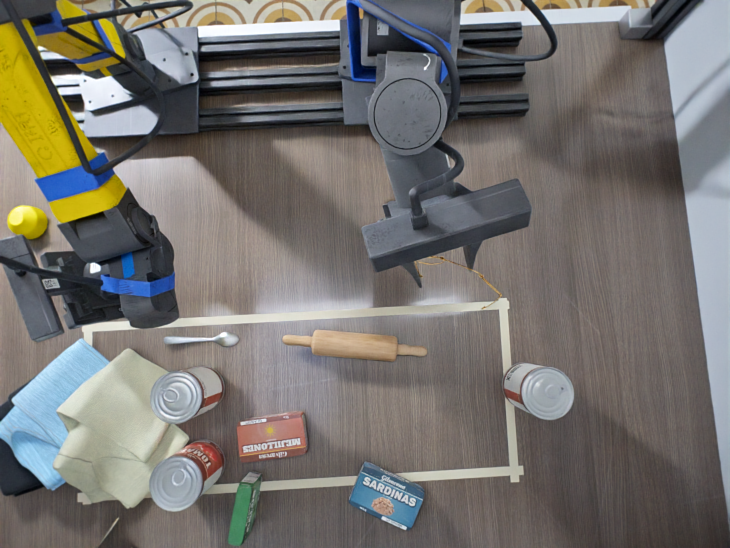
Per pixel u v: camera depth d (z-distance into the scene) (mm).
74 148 473
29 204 837
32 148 457
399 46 392
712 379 786
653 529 765
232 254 824
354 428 787
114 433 754
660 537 763
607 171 839
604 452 780
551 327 806
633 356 799
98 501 768
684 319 806
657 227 826
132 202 547
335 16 1762
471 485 775
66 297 602
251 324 809
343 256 822
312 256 823
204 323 809
